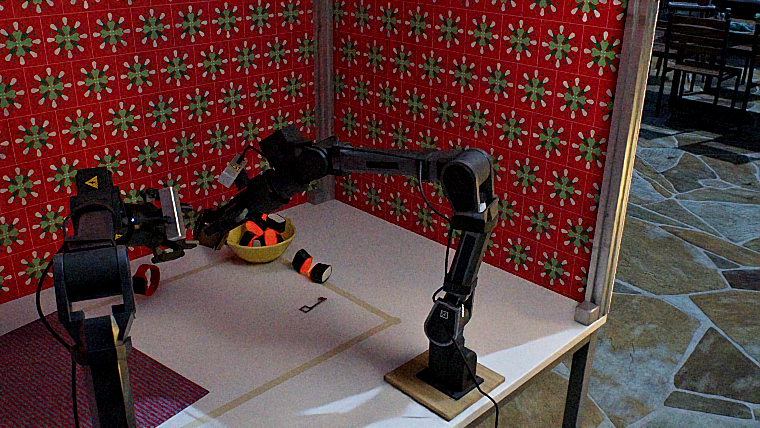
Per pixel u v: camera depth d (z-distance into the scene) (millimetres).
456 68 1643
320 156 1205
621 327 2922
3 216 1474
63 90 1487
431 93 1721
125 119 1607
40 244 1550
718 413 2413
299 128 1988
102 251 821
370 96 1882
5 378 1274
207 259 1739
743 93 6964
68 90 1494
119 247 829
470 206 1095
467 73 1623
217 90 1759
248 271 1684
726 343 2816
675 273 3375
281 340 1414
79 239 846
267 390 1264
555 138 1499
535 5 1445
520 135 1563
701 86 7219
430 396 1238
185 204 1315
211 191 1837
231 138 1833
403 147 1844
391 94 1822
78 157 1554
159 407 1209
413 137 1807
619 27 1327
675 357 2723
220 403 1228
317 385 1280
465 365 1223
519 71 1518
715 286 3258
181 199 1779
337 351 1381
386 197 1947
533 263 1636
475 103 1630
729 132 5654
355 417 1200
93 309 1511
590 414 2404
